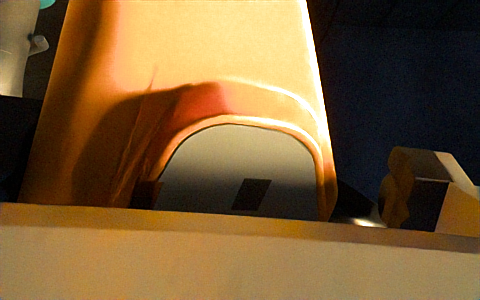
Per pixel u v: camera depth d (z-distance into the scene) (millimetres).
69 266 53
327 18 1381
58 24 940
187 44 76
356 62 1414
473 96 1493
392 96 1405
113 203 86
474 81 1517
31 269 51
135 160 83
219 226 64
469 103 1478
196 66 78
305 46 81
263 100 81
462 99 1476
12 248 53
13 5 394
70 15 74
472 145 1422
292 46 81
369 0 1307
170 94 79
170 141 76
